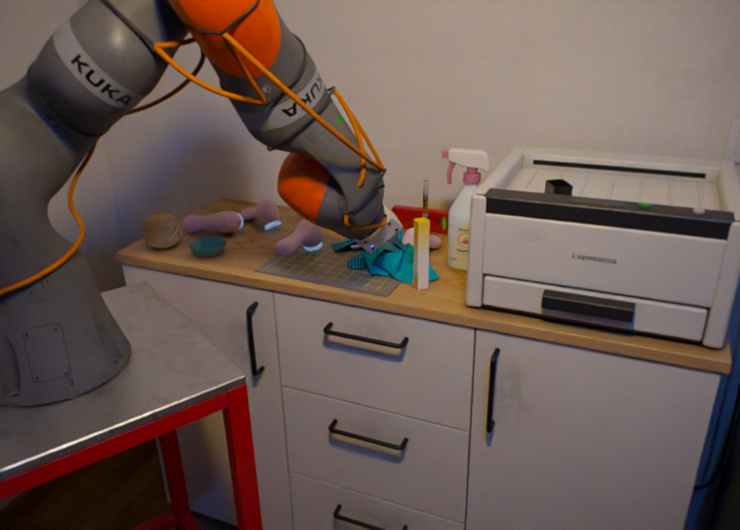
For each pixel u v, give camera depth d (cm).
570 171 130.3
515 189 120.9
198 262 141.1
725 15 119.1
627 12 125.1
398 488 141.3
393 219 121.5
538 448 122.8
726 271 98.4
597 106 133.8
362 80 151.7
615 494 120.0
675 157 127.4
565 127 137.9
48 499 188.3
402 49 145.1
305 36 153.0
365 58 149.3
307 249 144.9
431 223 152.8
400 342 125.9
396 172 157.3
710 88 124.6
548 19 131.1
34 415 98.9
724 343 106.4
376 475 142.4
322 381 138.0
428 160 152.9
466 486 133.6
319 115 96.3
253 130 96.9
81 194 186.5
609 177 126.0
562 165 131.2
